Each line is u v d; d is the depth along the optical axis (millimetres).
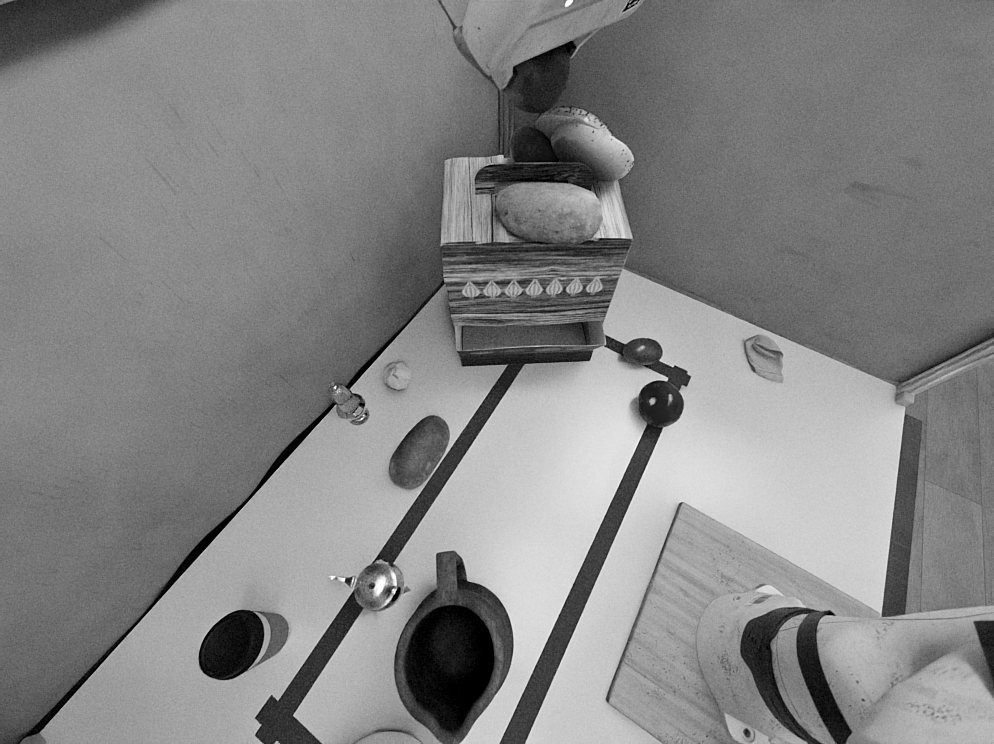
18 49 244
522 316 604
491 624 393
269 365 533
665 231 751
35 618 415
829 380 732
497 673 371
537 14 267
